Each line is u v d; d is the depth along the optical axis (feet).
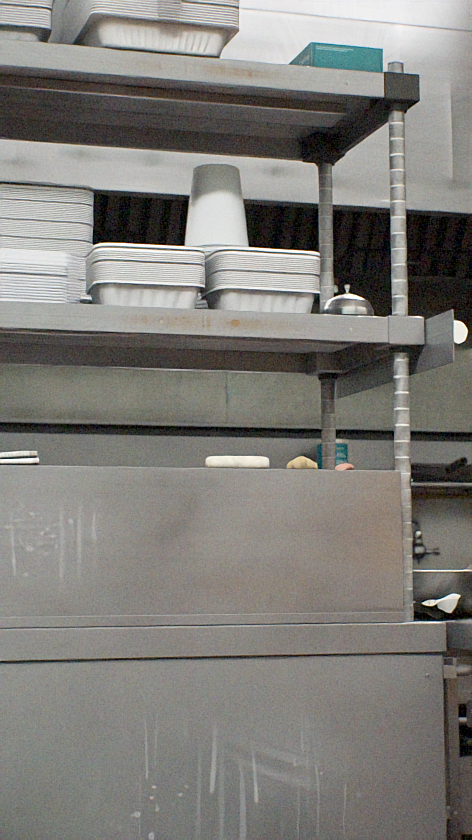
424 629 7.846
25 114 8.867
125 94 8.347
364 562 7.823
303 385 17.291
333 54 8.415
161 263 7.845
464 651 9.346
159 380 16.830
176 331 7.756
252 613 7.635
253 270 7.980
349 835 7.649
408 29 13.838
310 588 7.730
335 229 16.791
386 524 7.877
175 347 9.013
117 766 7.363
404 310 8.178
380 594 7.831
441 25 13.951
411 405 17.631
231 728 7.536
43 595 7.357
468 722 7.512
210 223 8.539
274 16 13.490
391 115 8.290
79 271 8.386
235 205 8.600
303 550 7.739
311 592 7.729
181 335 7.786
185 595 7.547
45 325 7.573
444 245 17.144
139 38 7.817
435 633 7.860
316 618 7.719
